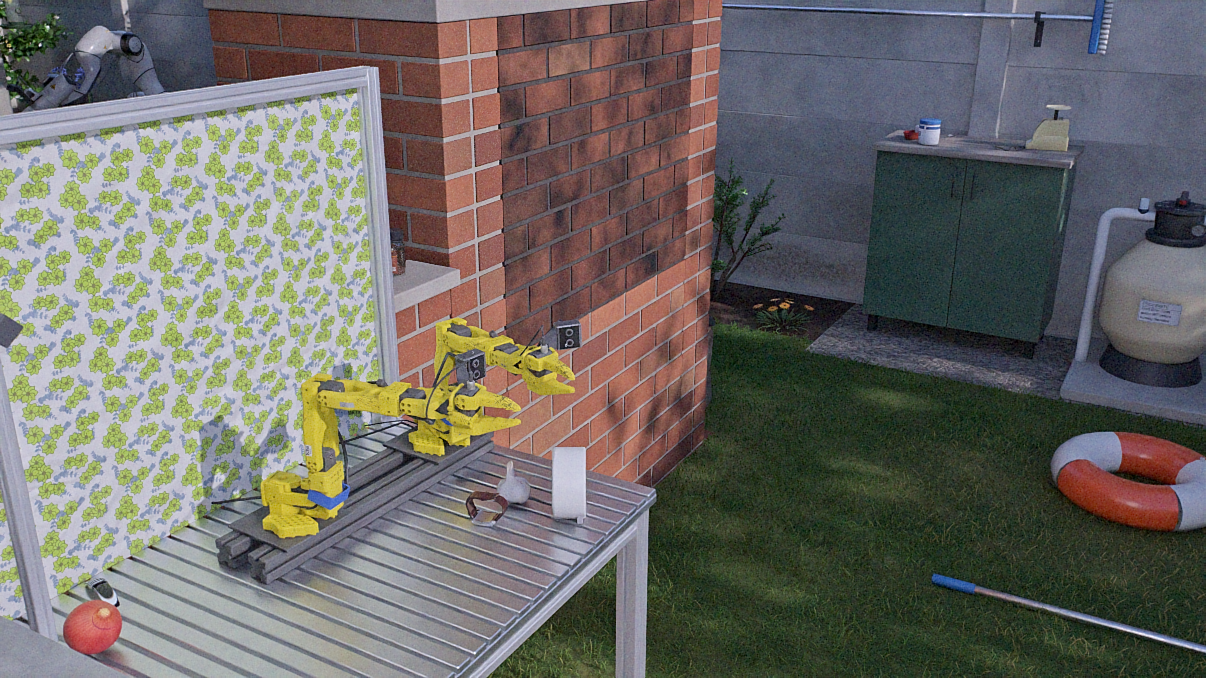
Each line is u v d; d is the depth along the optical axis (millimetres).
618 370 3335
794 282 5804
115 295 1588
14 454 1213
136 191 1587
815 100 5447
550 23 2662
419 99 2382
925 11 4973
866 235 5525
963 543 3419
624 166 3134
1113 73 4752
